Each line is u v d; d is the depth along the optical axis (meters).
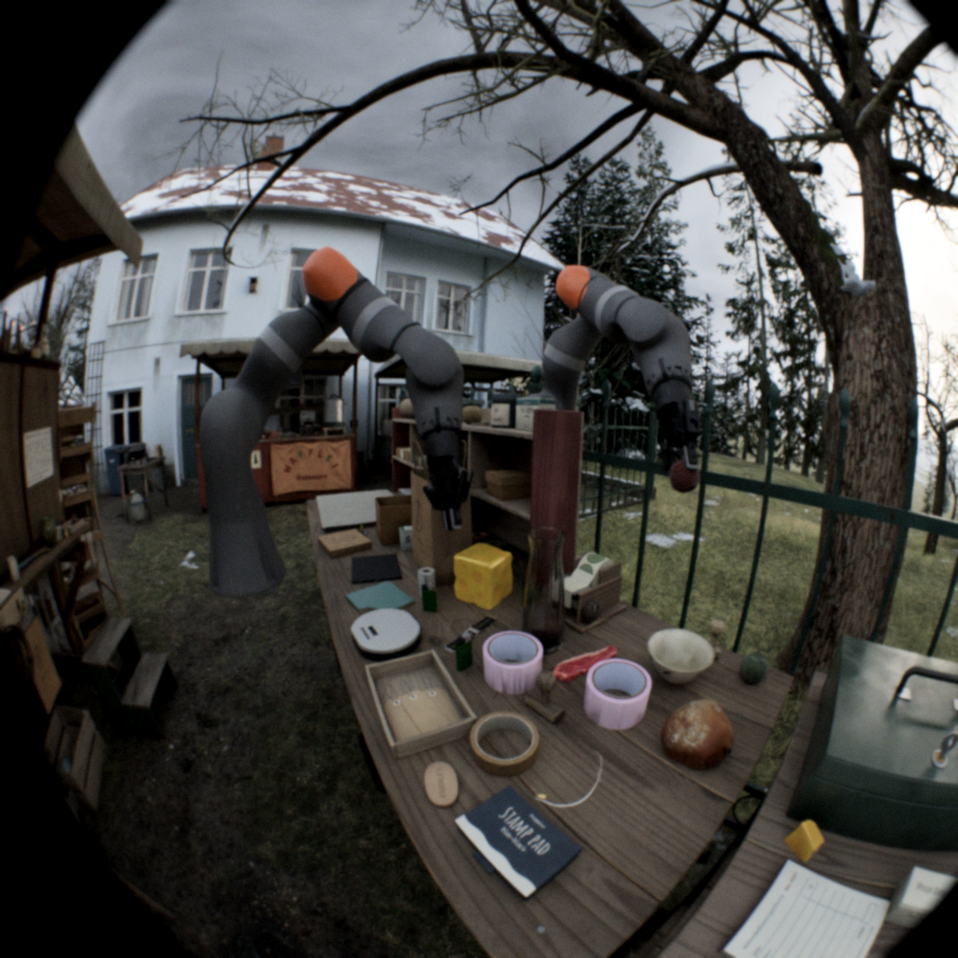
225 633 1.483
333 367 6.133
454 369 0.672
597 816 0.282
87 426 2.539
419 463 1.392
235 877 0.301
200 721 0.826
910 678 0.195
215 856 0.320
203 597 1.730
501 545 1.052
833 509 0.609
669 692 0.483
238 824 0.506
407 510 1.065
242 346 3.243
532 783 0.330
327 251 0.631
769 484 0.743
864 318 1.058
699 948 0.086
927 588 1.856
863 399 1.088
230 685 1.130
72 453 0.577
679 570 2.861
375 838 0.716
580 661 0.559
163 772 0.454
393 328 0.660
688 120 1.447
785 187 1.234
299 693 1.281
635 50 1.436
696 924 0.110
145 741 0.501
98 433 2.818
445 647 0.587
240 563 0.605
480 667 0.546
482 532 1.155
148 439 3.842
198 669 1.108
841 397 0.578
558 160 2.147
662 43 1.155
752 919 0.091
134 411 3.593
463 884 0.194
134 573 1.551
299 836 0.602
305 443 4.307
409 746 0.348
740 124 1.253
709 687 0.480
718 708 0.375
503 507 0.886
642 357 0.673
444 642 0.605
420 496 0.835
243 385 0.646
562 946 0.132
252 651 1.439
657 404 0.624
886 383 0.990
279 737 0.986
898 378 0.948
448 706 0.443
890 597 1.034
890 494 1.018
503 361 5.908
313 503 1.400
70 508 0.627
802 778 0.202
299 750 0.968
